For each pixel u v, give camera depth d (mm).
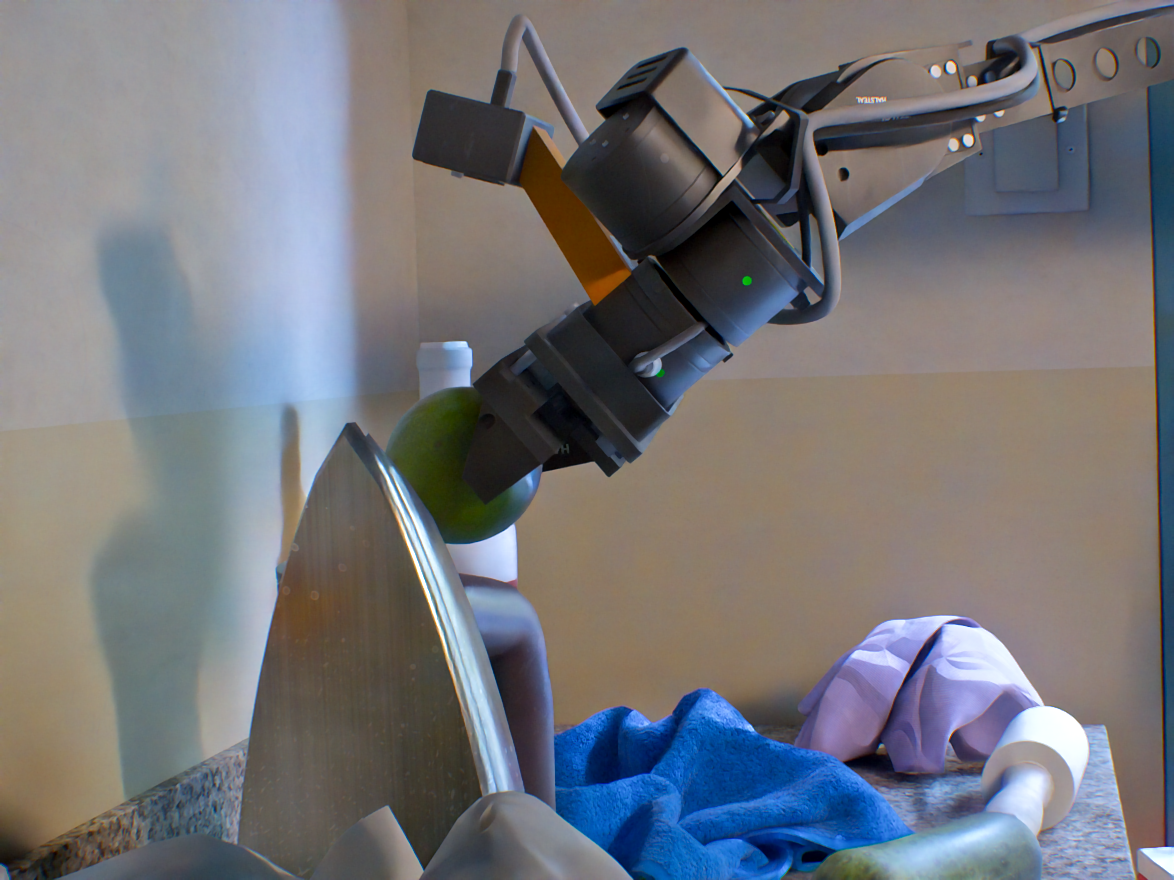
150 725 1003
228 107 1123
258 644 1147
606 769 1137
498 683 757
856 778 1042
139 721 990
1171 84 1349
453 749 648
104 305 965
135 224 1001
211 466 1088
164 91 1039
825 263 851
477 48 1448
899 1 1382
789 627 1421
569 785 1128
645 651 1445
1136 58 983
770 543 1421
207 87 1094
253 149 1159
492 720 665
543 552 1457
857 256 1397
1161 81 952
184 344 1057
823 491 1411
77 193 939
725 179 840
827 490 1410
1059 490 1376
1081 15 979
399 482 668
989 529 1388
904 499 1399
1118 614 1372
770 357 1414
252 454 1146
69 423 926
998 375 1381
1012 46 913
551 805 768
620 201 833
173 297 1045
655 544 1439
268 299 1177
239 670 1118
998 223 1375
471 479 858
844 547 1410
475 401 882
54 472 911
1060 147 1355
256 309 1158
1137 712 1372
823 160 844
